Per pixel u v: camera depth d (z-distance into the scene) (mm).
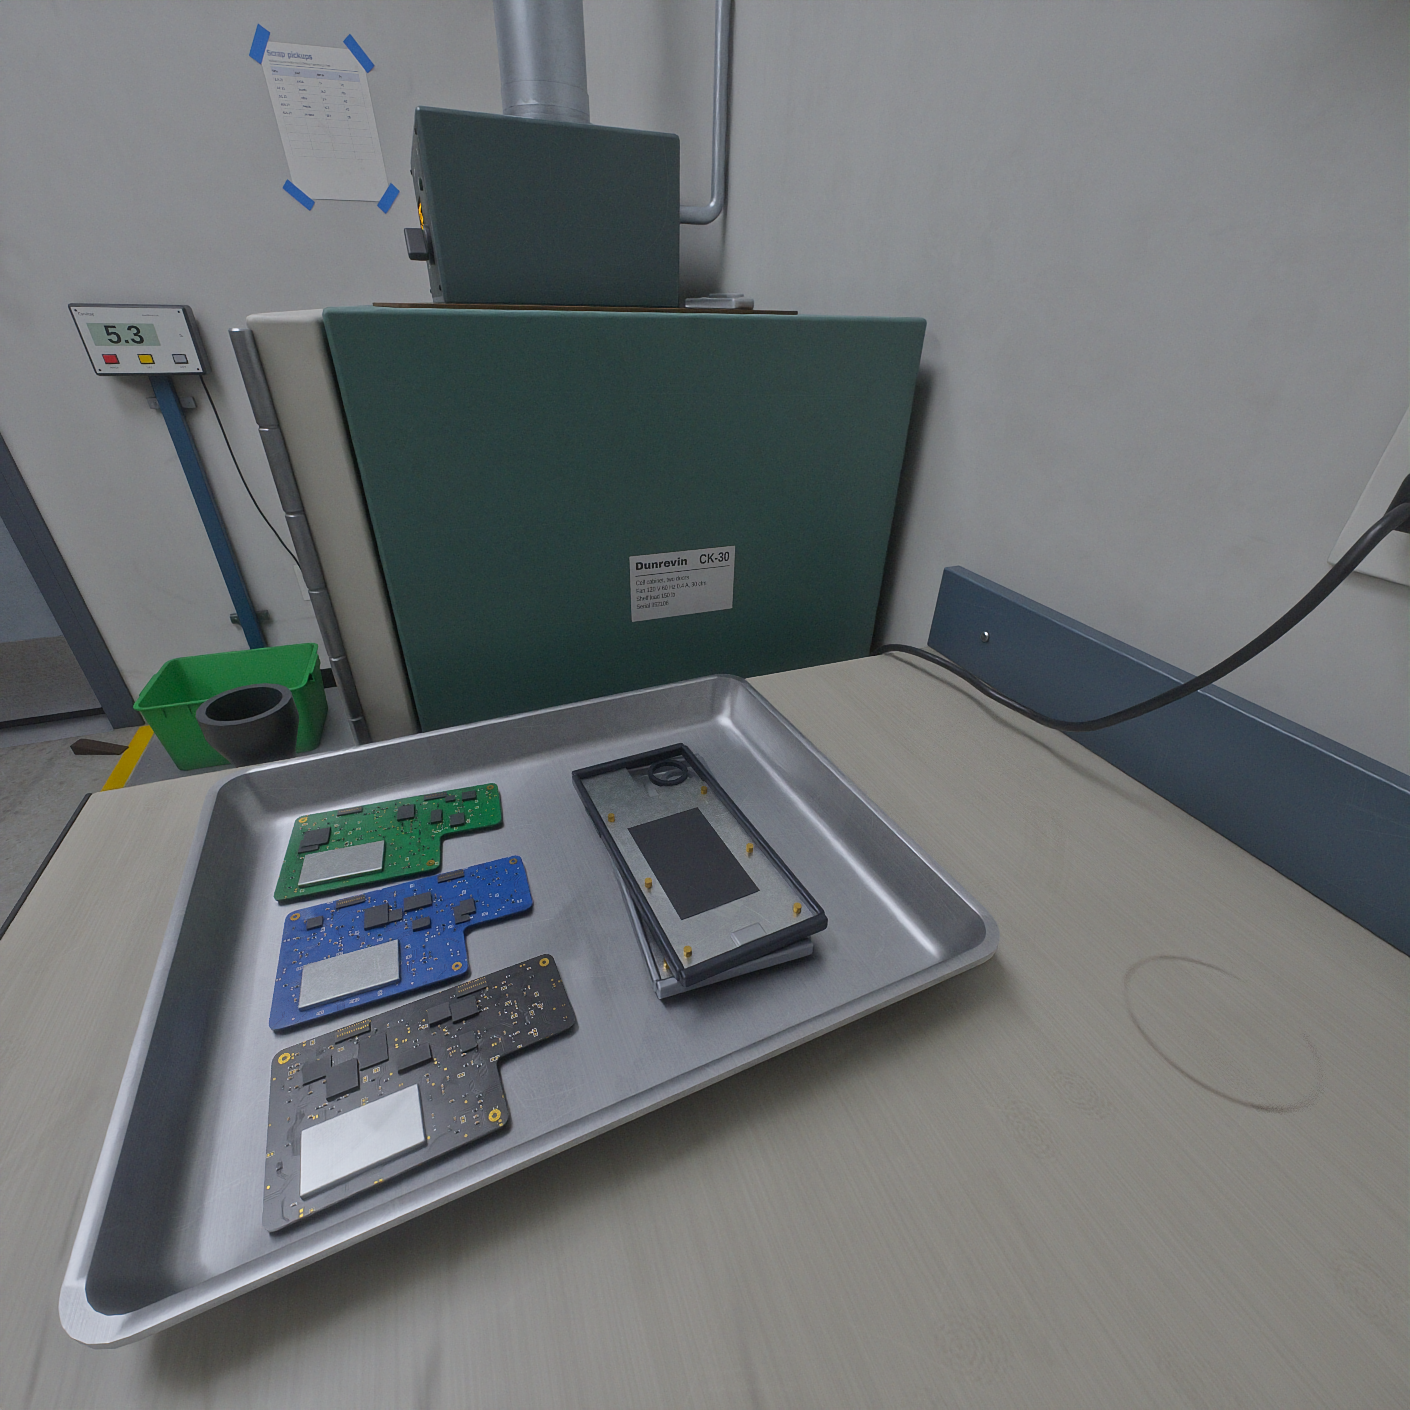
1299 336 313
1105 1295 190
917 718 460
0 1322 181
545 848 341
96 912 302
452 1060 241
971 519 525
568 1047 250
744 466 507
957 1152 222
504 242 722
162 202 1529
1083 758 421
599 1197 209
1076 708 432
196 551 1890
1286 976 284
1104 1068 248
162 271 1584
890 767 410
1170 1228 205
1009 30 423
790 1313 186
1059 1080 244
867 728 447
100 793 375
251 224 1600
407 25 1531
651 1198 209
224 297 1647
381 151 1619
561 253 745
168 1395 170
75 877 320
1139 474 395
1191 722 364
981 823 366
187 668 1862
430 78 1588
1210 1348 181
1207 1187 214
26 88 1378
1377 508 294
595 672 549
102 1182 184
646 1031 256
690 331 446
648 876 308
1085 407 419
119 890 314
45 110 1401
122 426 1697
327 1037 248
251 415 1782
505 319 404
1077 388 422
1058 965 287
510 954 285
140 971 276
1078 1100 237
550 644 522
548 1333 181
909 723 454
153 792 377
